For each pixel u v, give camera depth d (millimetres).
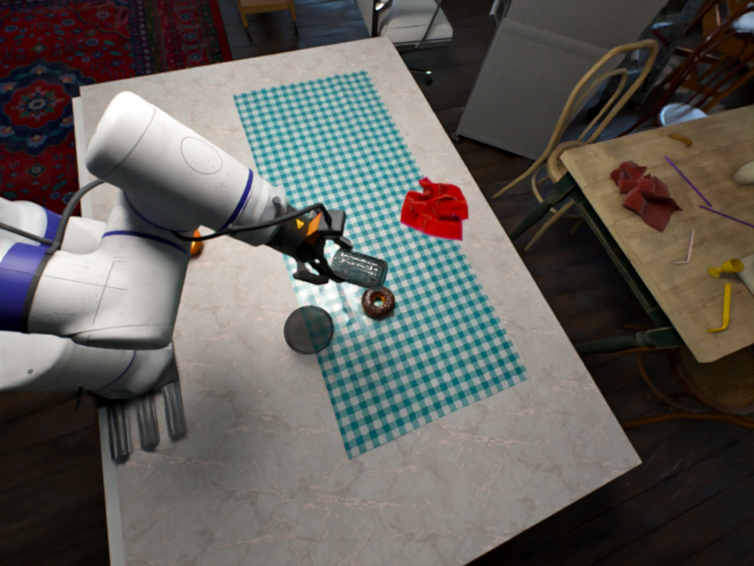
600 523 1347
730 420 1069
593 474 761
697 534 1361
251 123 1079
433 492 720
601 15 1262
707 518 1387
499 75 1601
